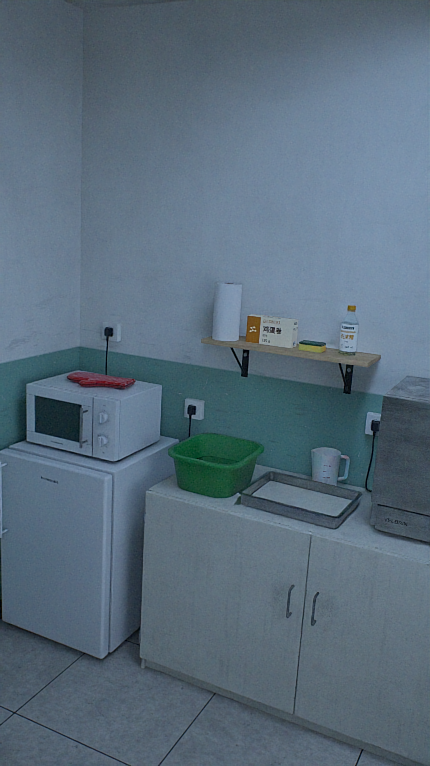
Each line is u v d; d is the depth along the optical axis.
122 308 3.237
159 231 3.073
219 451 2.950
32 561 2.939
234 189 2.878
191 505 2.606
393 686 2.372
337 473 2.807
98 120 3.106
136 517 2.937
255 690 2.633
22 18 2.728
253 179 2.833
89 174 3.180
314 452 2.799
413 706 2.353
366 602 2.359
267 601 2.535
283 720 2.640
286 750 2.490
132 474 2.852
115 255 3.199
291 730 2.590
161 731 2.546
